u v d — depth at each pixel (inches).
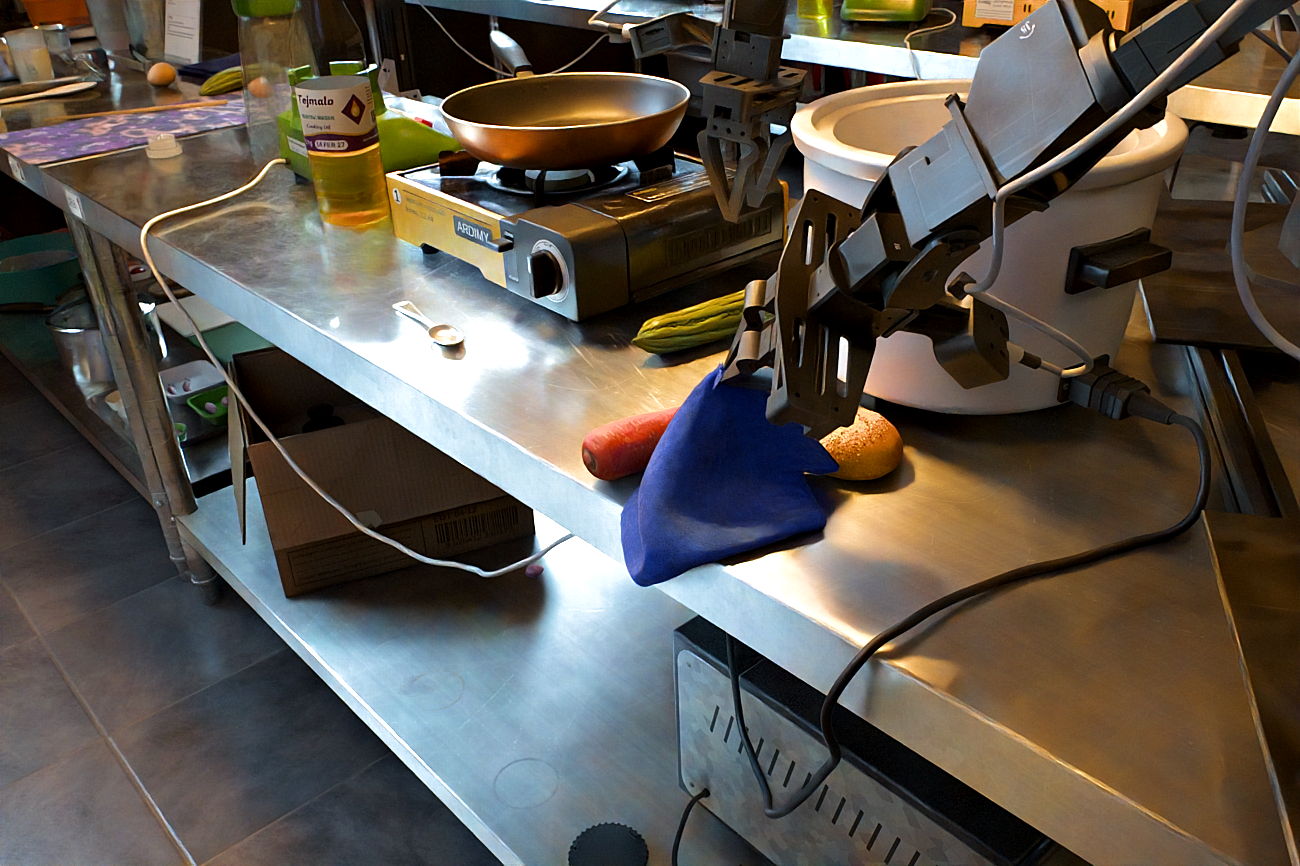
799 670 26.03
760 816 45.27
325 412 68.99
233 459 67.19
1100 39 17.77
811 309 23.80
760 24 33.00
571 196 43.16
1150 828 19.85
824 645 24.98
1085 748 21.21
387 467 62.87
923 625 24.60
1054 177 19.84
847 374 23.78
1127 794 20.18
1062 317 29.14
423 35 160.82
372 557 66.11
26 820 61.08
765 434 29.06
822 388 23.34
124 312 66.34
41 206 133.99
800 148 30.71
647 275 39.86
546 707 56.27
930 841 37.37
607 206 39.81
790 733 41.46
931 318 24.02
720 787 46.92
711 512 27.82
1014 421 32.65
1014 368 29.75
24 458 97.51
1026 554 26.80
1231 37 16.45
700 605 28.19
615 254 38.49
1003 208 19.07
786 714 41.32
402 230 46.84
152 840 59.53
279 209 54.13
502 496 67.77
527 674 58.52
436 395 35.56
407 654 60.30
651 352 36.98
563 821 49.76
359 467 62.27
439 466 64.01
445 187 44.90
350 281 44.98
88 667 72.31
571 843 48.67
